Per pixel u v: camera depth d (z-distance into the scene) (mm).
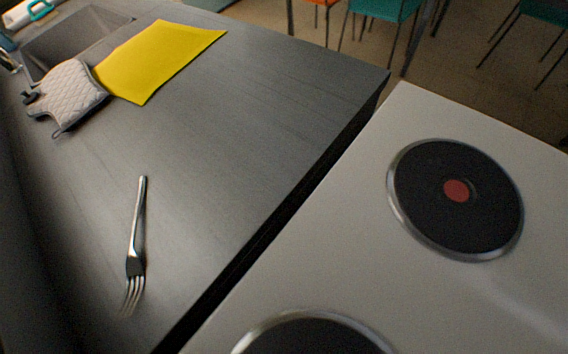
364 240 231
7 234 258
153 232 282
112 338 222
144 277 253
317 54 423
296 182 290
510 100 1351
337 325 190
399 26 1226
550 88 1355
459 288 195
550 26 1703
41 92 485
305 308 206
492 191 228
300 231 246
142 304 238
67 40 856
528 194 226
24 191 353
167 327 223
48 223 311
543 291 179
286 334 192
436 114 300
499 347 166
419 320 188
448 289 196
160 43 534
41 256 280
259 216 274
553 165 237
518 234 205
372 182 263
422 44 1750
